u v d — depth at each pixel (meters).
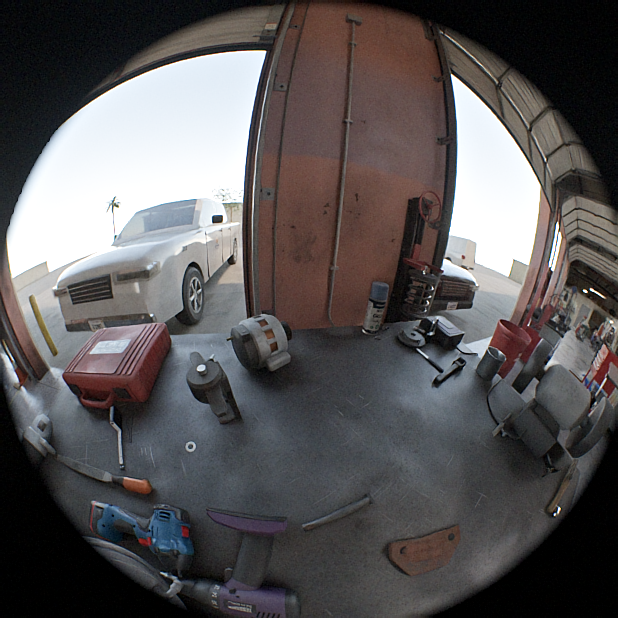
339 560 0.115
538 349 0.257
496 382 0.446
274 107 0.474
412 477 0.244
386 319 1.219
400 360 0.572
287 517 0.180
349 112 0.524
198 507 0.162
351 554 0.124
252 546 0.109
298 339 0.639
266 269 0.881
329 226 0.848
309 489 0.235
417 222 0.885
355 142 0.641
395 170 0.747
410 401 0.421
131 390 0.280
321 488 0.237
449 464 0.251
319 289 1.004
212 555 0.091
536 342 1.628
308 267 0.929
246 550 0.101
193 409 0.343
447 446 0.291
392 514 0.183
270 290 0.940
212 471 0.232
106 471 0.124
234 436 0.310
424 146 0.677
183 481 0.195
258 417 0.362
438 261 0.982
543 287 1.581
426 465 0.261
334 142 0.629
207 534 0.123
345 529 0.167
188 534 0.102
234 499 0.196
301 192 0.735
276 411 0.383
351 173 0.728
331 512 0.196
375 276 1.046
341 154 0.668
